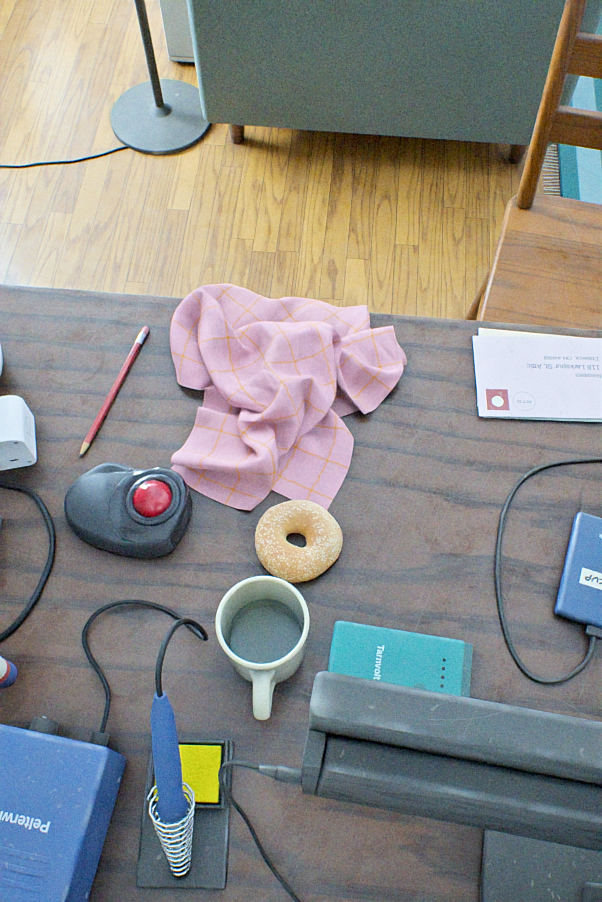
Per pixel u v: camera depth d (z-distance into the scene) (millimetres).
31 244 1920
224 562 799
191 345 887
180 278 1876
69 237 1929
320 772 407
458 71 1742
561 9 1594
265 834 691
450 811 455
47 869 603
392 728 318
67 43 2235
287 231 1939
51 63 2199
